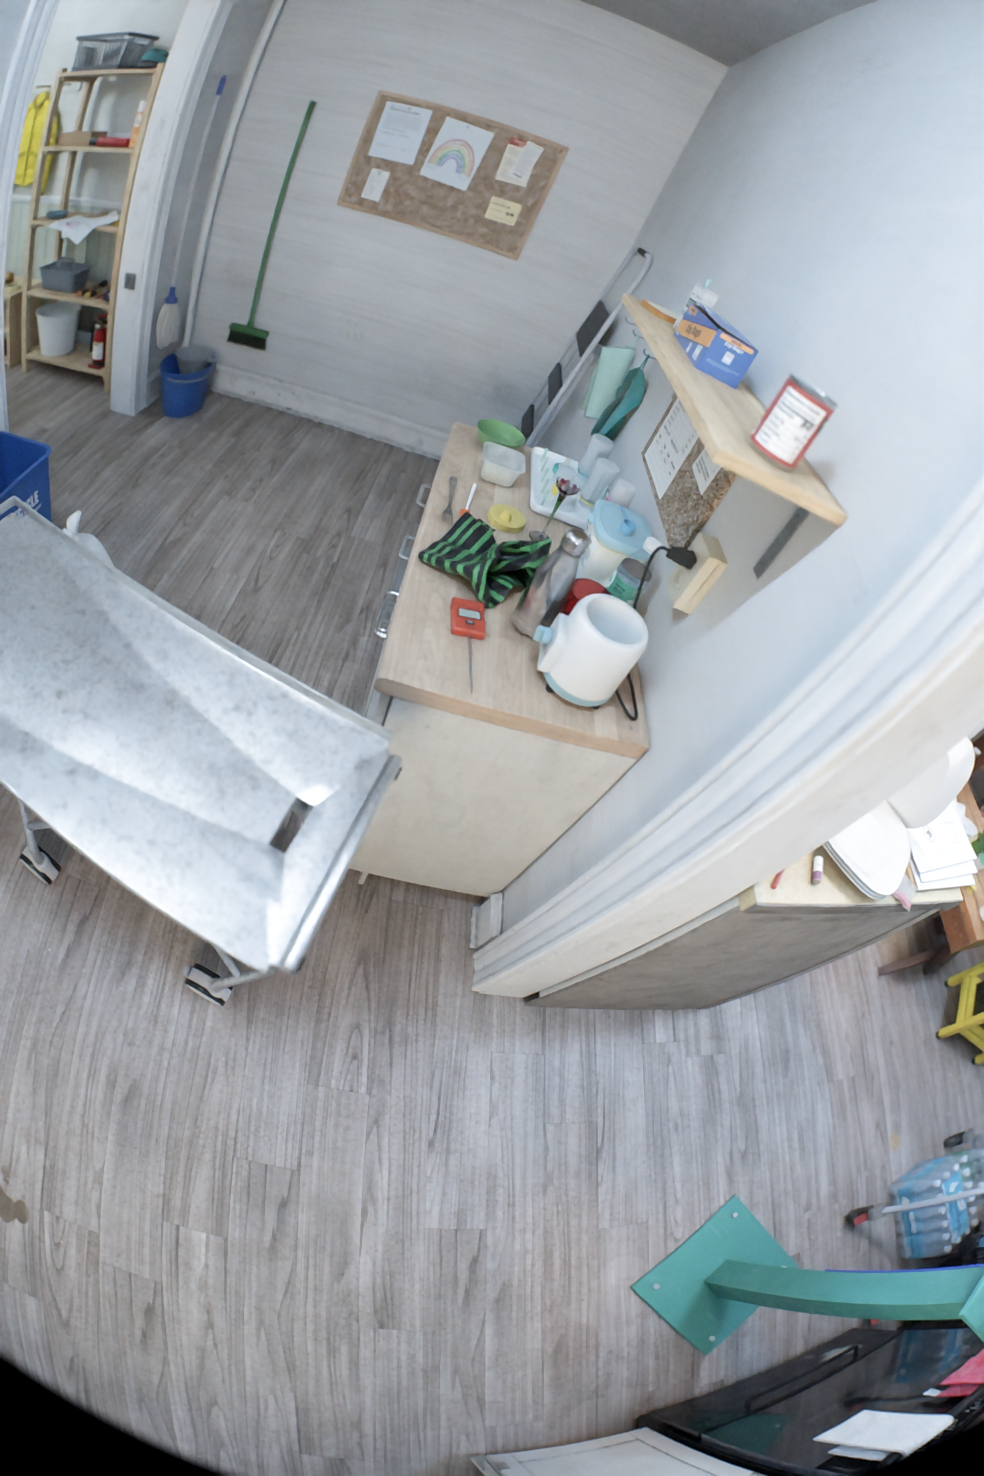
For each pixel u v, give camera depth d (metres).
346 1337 0.451
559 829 1.128
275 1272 0.543
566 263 2.358
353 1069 1.024
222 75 1.448
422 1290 0.623
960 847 0.987
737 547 0.871
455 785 1.014
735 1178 1.038
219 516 2.096
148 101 1.363
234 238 2.163
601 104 1.827
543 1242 0.805
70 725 0.521
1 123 0.617
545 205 2.167
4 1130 0.469
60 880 0.992
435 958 1.320
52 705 0.523
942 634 0.446
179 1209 0.572
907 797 0.930
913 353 0.570
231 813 0.557
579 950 0.965
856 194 0.723
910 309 0.581
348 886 1.368
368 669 1.908
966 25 0.403
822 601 0.650
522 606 0.969
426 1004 1.218
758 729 0.663
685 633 0.950
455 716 0.876
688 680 0.896
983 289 0.459
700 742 0.809
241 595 1.885
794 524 0.738
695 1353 0.536
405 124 1.866
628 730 0.940
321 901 0.529
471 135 1.922
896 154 0.618
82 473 1.907
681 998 1.296
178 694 0.622
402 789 1.029
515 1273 0.717
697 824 0.723
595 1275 0.746
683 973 1.063
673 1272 0.767
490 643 0.955
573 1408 0.360
